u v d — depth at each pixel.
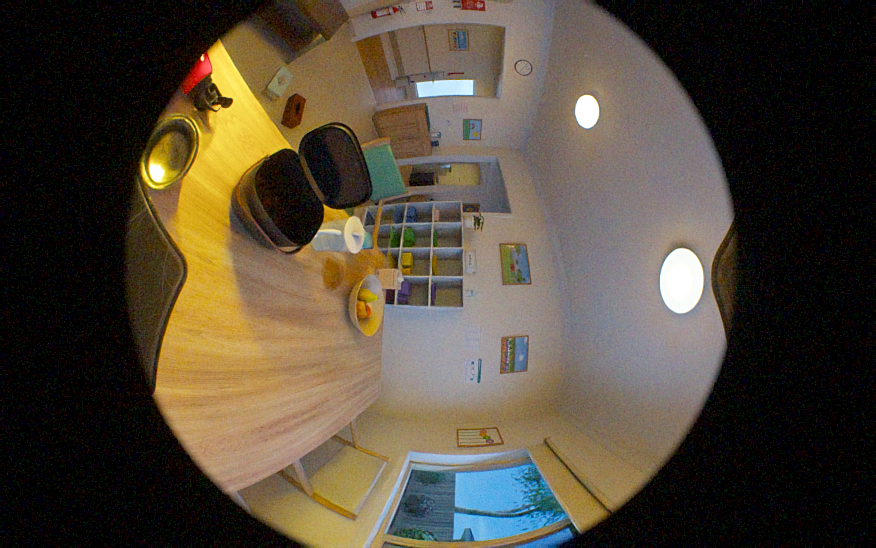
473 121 2.336
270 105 0.524
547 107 1.492
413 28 1.229
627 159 0.616
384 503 0.321
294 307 0.400
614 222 0.954
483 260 2.118
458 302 1.972
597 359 1.025
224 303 0.181
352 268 0.742
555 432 0.919
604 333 1.021
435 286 1.918
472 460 0.861
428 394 1.671
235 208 0.187
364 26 0.661
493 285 2.003
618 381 0.657
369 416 1.516
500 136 2.556
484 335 1.831
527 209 2.282
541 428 1.080
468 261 1.834
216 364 0.122
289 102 0.647
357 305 0.683
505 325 1.834
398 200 3.790
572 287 1.671
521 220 2.235
